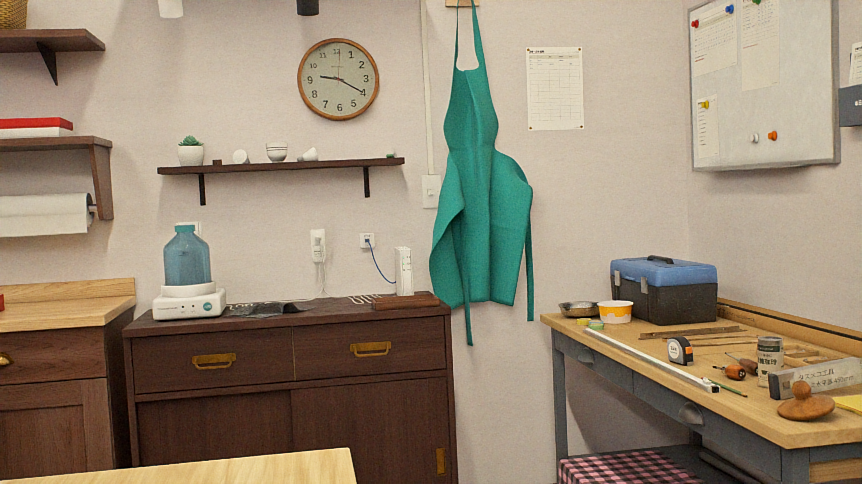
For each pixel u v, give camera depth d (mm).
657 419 3137
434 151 2942
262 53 2827
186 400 2447
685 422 1910
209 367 2396
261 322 2434
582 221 3045
